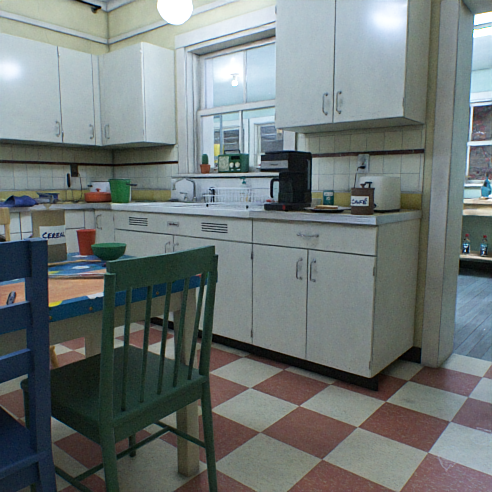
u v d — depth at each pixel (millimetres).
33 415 1000
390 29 2225
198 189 3642
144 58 3461
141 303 1405
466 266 5713
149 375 1431
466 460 1724
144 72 3474
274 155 2430
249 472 1659
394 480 1610
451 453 1771
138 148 4100
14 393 2283
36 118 3450
